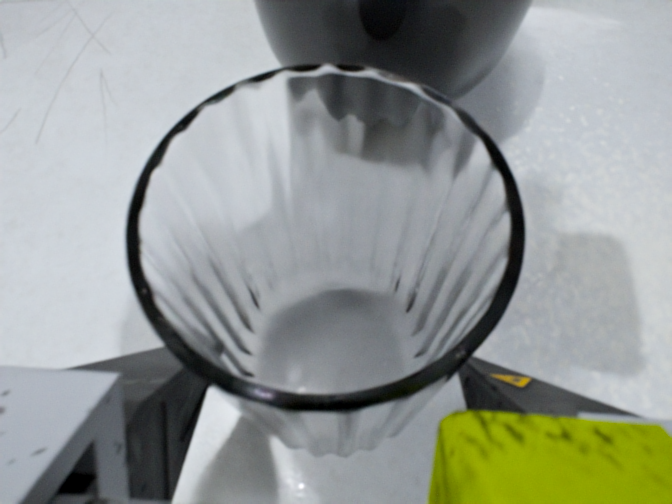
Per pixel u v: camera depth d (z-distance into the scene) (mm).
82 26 254
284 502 153
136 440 75
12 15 258
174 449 95
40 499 50
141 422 77
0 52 246
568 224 196
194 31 250
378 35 157
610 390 167
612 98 225
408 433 162
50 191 208
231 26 252
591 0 255
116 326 180
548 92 227
